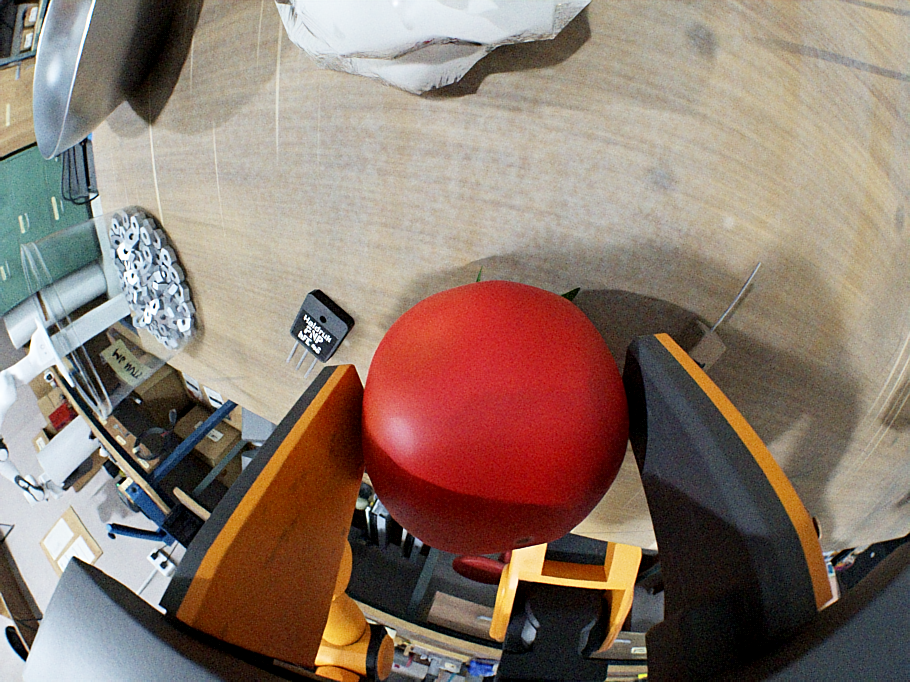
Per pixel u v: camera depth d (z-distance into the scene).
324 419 0.060
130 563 1.160
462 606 0.870
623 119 0.063
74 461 1.041
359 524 1.620
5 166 0.773
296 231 0.113
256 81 0.087
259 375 0.171
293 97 0.087
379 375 0.060
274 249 0.121
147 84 0.099
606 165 0.070
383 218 0.100
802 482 0.083
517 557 0.334
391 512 0.058
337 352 0.137
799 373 0.069
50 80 0.069
